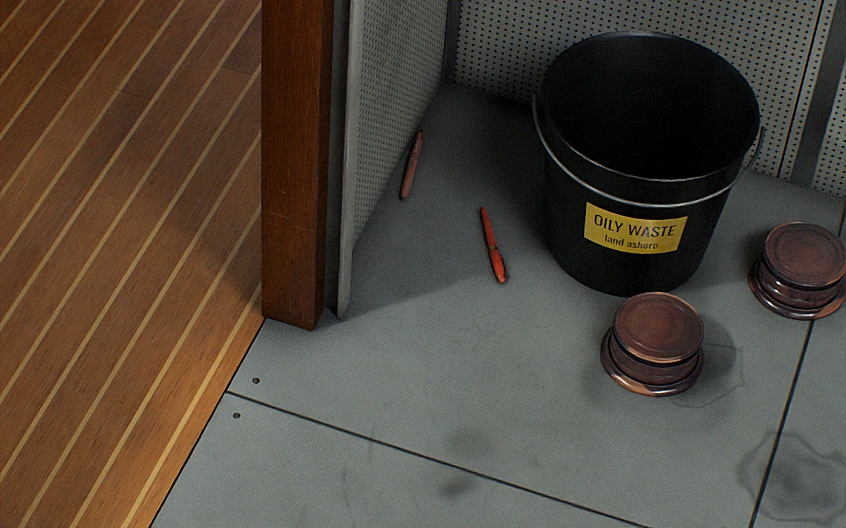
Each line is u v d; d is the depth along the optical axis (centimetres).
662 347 239.4
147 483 228.3
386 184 263.7
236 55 280.5
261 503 227.4
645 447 236.4
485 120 274.1
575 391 241.7
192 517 225.4
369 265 254.1
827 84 254.7
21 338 242.1
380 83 243.6
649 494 231.5
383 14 234.7
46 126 268.4
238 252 254.3
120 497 226.6
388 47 242.0
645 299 244.6
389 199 262.5
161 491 227.6
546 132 243.0
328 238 239.2
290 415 236.6
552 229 252.8
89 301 247.0
